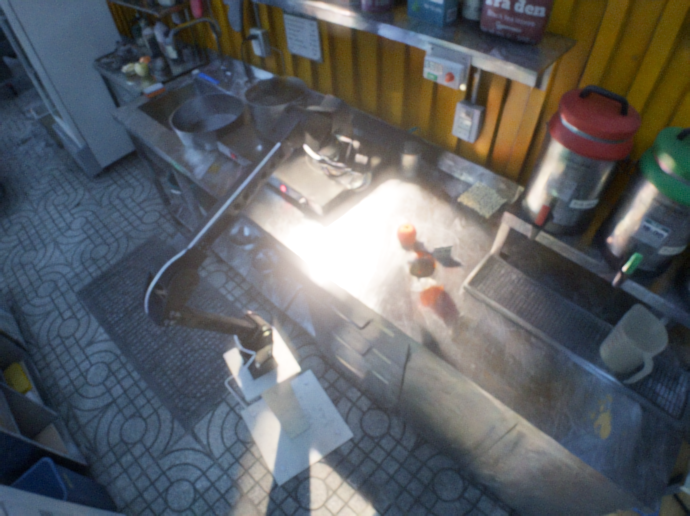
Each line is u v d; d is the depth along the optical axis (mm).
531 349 1000
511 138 1240
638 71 846
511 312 1048
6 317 1858
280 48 1753
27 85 4196
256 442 1660
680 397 881
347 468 1593
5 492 867
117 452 1643
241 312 2093
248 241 2187
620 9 789
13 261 2399
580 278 1133
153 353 1957
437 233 1267
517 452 1041
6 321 1817
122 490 1540
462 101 1238
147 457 1632
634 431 847
